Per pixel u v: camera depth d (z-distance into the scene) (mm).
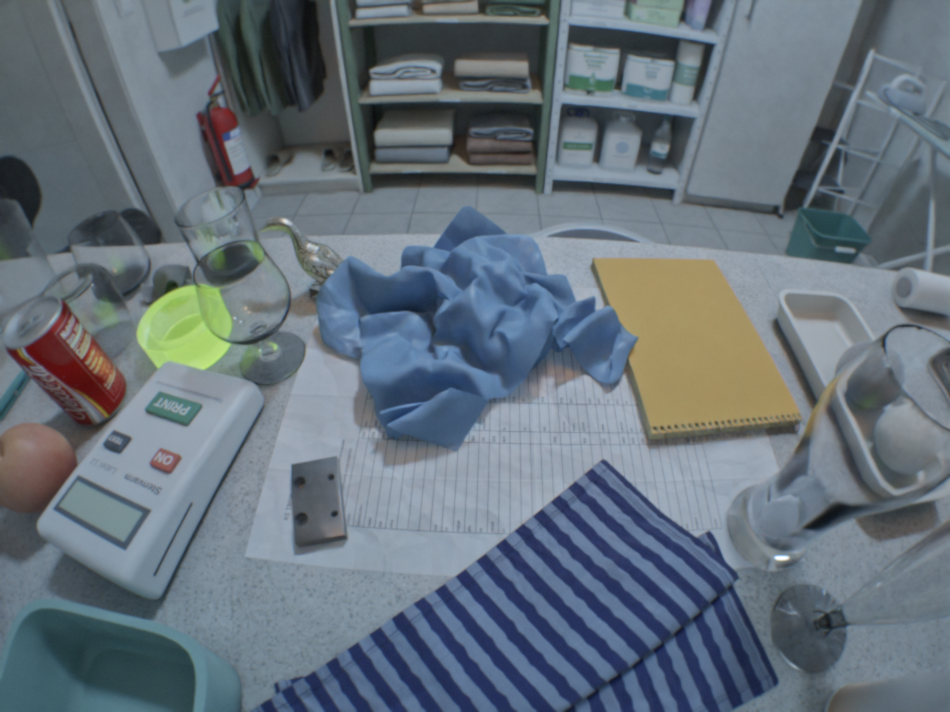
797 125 1851
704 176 2129
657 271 498
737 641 270
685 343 428
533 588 298
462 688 252
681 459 363
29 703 184
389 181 2375
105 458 299
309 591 293
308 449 364
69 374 319
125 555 249
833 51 1545
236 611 280
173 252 537
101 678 231
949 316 491
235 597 286
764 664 258
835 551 306
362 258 519
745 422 371
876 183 1941
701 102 1862
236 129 1744
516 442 373
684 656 266
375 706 245
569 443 372
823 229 2004
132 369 413
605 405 396
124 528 261
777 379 401
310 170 2282
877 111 1844
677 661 264
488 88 1952
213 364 419
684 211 2254
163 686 236
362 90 2098
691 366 410
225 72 1770
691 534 314
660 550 307
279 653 265
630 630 270
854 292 509
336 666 258
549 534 323
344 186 2297
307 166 2314
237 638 268
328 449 365
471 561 311
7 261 549
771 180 2102
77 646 234
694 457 364
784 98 1759
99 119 1280
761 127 1888
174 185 1589
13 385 380
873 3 1656
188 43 1356
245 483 343
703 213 2254
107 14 1034
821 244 1829
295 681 251
